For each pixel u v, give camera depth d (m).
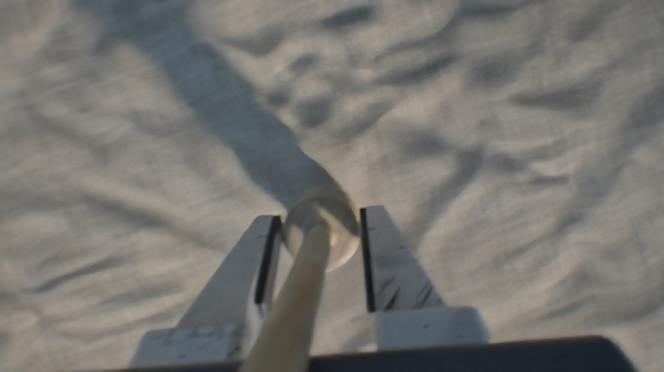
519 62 0.120
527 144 0.123
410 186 0.126
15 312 0.133
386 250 0.087
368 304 0.081
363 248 0.091
